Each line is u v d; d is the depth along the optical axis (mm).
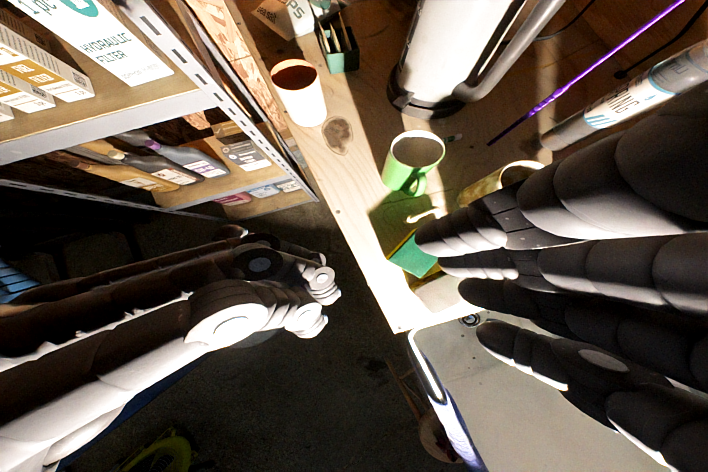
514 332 64
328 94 329
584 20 337
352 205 307
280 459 1069
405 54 251
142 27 233
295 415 1093
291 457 1069
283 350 1134
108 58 285
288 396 1105
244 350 1137
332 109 326
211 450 1080
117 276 63
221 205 1241
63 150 727
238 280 58
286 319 60
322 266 97
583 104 319
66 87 305
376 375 1109
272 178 731
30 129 323
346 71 331
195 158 584
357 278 1173
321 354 1127
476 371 594
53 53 339
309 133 322
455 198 305
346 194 309
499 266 53
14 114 327
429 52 227
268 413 1096
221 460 1073
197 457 1077
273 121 881
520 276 50
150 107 333
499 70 205
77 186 939
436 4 189
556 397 462
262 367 1125
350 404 1094
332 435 1078
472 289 72
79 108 326
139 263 68
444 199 305
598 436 374
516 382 526
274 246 100
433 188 307
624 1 294
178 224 1231
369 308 1152
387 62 334
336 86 331
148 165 560
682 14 260
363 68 334
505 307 63
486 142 315
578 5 335
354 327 1141
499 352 63
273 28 322
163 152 532
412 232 280
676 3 128
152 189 680
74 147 686
